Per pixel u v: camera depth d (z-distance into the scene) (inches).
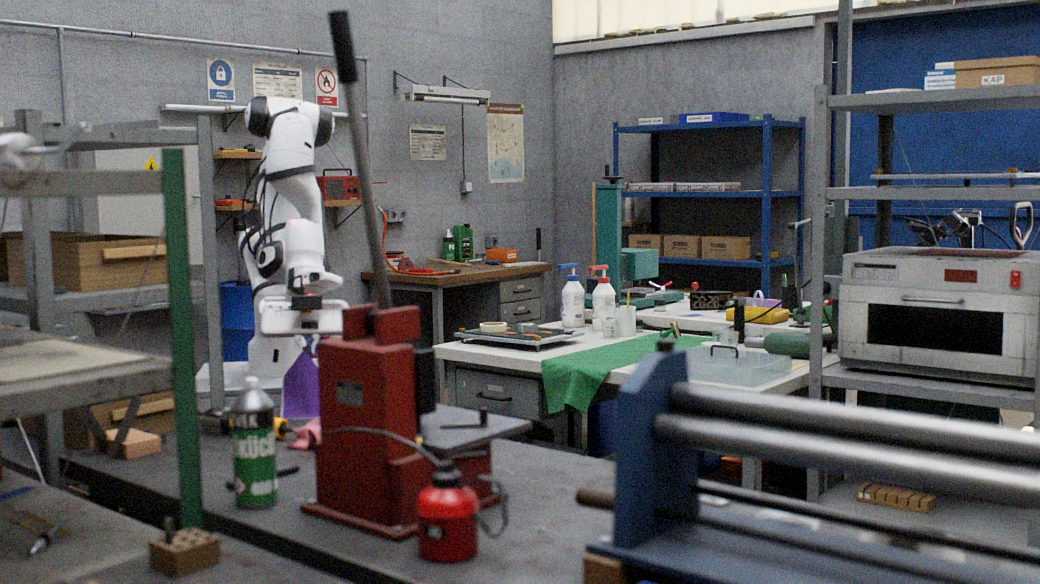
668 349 48.33
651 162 246.26
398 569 51.94
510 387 126.00
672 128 222.99
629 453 46.37
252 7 192.10
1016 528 99.37
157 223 172.35
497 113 248.51
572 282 146.16
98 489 70.79
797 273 129.51
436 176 233.51
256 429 61.08
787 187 225.88
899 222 218.21
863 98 100.31
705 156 238.33
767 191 209.81
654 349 127.10
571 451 137.44
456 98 223.06
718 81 234.22
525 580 50.31
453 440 59.22
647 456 47.17
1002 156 203.58
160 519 68.75
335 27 55.15
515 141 254.48
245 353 180.41
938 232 132.69
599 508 51.79
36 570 55.35
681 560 45.26
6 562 56.56
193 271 185.89
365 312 60.00
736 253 219.80
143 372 55.18
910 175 101.45
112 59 171.19
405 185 226.08
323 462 60.08
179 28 180.53
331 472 59.68
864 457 40.74
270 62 195.97
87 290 80.39
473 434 60.53
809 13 218.63
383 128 219.90
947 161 210.55
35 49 161.07
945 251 108.13
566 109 263.01
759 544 47.06
